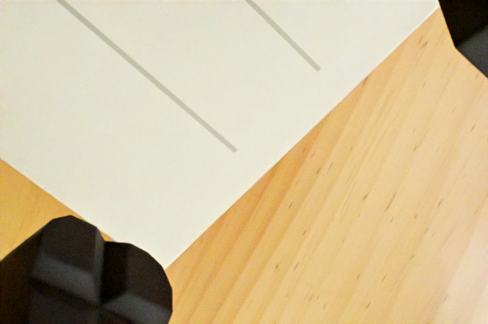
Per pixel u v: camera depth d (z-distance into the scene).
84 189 0.149
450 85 0.158
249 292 0.171
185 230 0.157
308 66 0.147
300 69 0.147
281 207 0.163
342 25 0.145
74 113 0.142
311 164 0.160
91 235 0.085
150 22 0.137
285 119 0.151
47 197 0.152
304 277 0.172
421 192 0.168
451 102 0.160
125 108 0.144
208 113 0.147
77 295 0.081
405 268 0.177
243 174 0.154
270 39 0.143
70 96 0.141
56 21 0.134
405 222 0.171
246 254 0.167
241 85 0.146
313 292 0.175
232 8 0.139
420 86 0.157
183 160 0.151
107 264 0.086
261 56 0.144
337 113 0.156
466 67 0.157
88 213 0.152
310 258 0.170
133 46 0.139
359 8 0.144
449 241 0.176
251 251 0.167
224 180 0.154
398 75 0.155
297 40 0.144
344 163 0.161
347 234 0.169
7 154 0.143
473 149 0.166
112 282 0.085
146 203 0.153
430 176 0.167
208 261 0.166
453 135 0.164
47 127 0.142
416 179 0.167
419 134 0.162
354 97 0.155
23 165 0.145
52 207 0.153
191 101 0.146
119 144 0.147
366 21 0.145
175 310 0.170
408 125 0.160
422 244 0.175
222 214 0.161
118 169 0.149
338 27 0.145
